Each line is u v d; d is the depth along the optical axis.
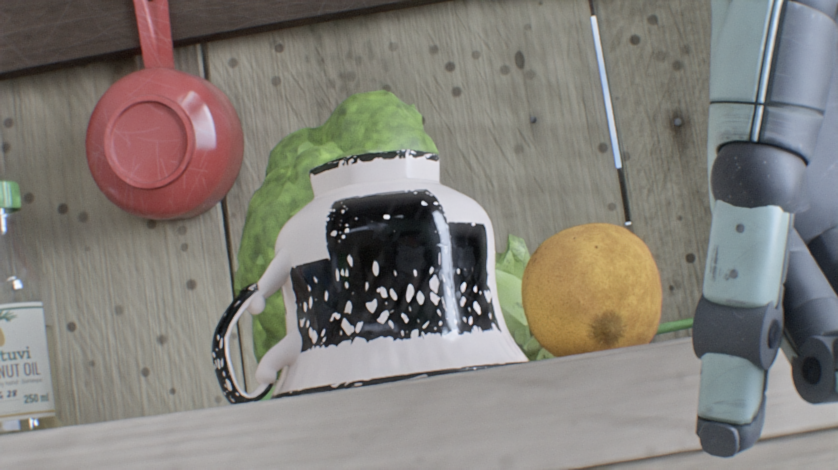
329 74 0.945
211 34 0.932
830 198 0.356
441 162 0.931
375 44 0.944
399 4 0.927
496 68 0.935
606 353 0.393
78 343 0.939
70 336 0.940
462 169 0.930
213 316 0.933
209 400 0.927
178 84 0.880
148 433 0.401
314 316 0.453
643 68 0.927
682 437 0.388
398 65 0.941
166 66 0.929
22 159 0.957
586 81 0.929
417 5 0.935
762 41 0.330
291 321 0.463
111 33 0.937
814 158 0.350
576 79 0.930
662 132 0.921
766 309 0.324
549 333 0.544
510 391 0.393
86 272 0.944
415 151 0.469
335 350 0.444
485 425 0.393
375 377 0.433
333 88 0.943
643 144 0.921
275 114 0.945
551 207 0.922
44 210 0.952
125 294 0.940
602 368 0.392
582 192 0.921
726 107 0.333
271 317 0.651
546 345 0.551
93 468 0.401
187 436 0.400
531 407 0.392
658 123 0.922
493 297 0.468
